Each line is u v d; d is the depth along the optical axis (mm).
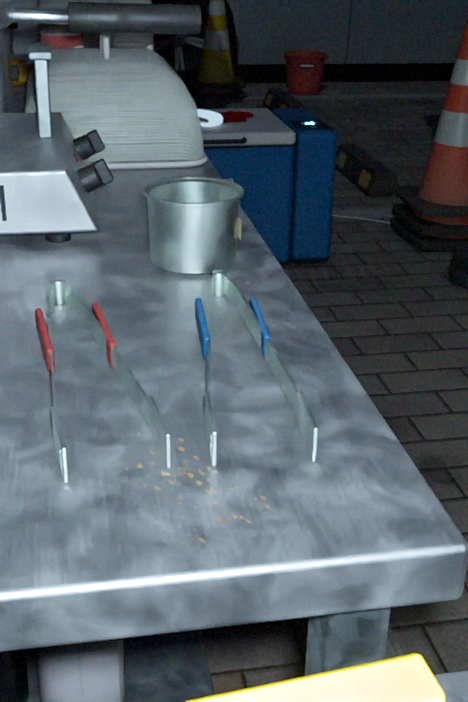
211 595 403
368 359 2452
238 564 404
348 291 2890
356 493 456
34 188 749
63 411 524
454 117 3172
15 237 798
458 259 2930
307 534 425
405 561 416
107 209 877
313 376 570
